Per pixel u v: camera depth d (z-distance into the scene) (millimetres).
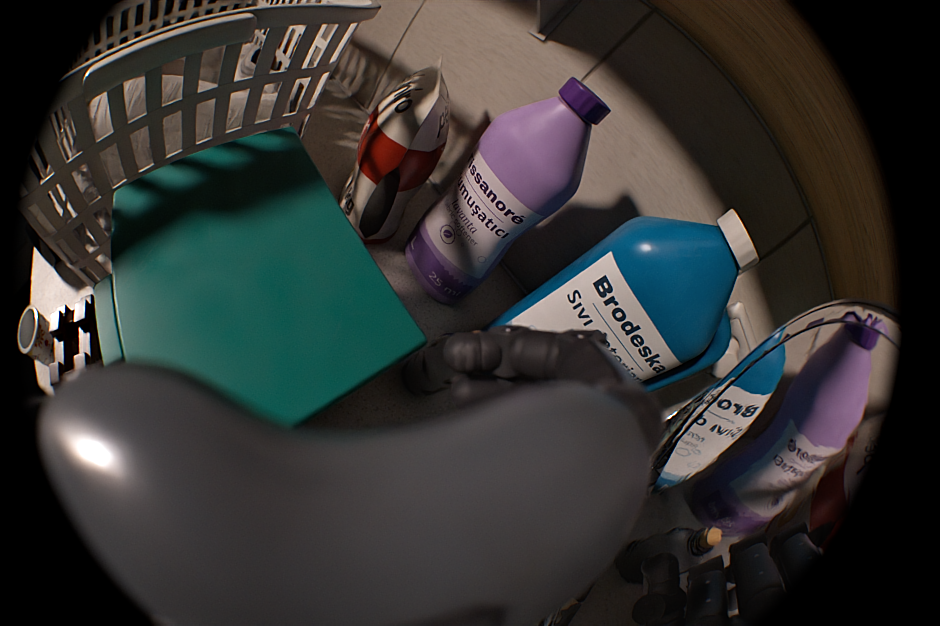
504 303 378
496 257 271
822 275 119
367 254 142
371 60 372
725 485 60
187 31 51
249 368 93
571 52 221
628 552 79
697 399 122
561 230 334
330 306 121
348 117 403
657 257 157
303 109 206
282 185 134
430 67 244
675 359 176
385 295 137
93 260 101
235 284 103
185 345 81
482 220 243
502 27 244
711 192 201
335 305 123
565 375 72
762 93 88
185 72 82
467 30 268
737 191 179
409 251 321
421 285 323
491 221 239
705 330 155
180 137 157
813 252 124
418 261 310
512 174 204
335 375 110
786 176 126
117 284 66
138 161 128
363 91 414
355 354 118
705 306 149
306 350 108
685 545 54
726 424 86
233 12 69
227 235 108
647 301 169
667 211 243
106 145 61
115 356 58
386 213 346
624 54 188
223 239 106
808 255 131
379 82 388
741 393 86
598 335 89
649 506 97
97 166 63
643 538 80
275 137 144
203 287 94
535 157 189
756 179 157
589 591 72
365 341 122
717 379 262
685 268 149
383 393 257
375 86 395
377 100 407
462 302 346
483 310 356
